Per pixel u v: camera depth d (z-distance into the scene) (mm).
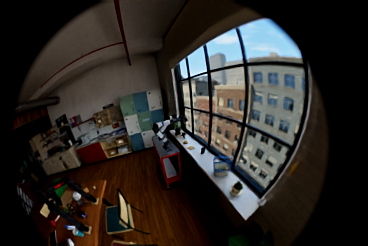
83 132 2482
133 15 399
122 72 2114
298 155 184
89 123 2452
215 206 1039
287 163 289
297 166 186
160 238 872
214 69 713
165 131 2951
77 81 1627
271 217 298
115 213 858
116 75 2096
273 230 221
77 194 704
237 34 253
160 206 1369
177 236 885
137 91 2570
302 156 156
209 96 974
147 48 1412
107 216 801
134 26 685
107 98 2344
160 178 1952
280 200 269
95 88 2034
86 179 1968
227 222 891
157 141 1684
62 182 426
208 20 276
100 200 769
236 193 618
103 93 2219
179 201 1421
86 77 1717
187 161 1708
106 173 2201
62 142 2080
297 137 206
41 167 1483
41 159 1459
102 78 1972
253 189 607
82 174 2156
